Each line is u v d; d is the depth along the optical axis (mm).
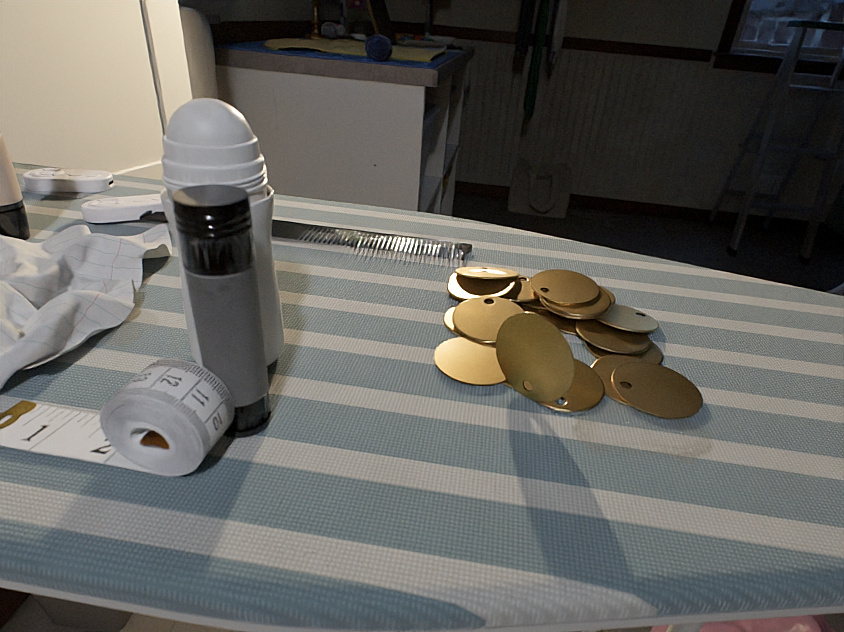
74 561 145
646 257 368
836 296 336
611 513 172
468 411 211
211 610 143
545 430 205
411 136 1355
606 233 3038
